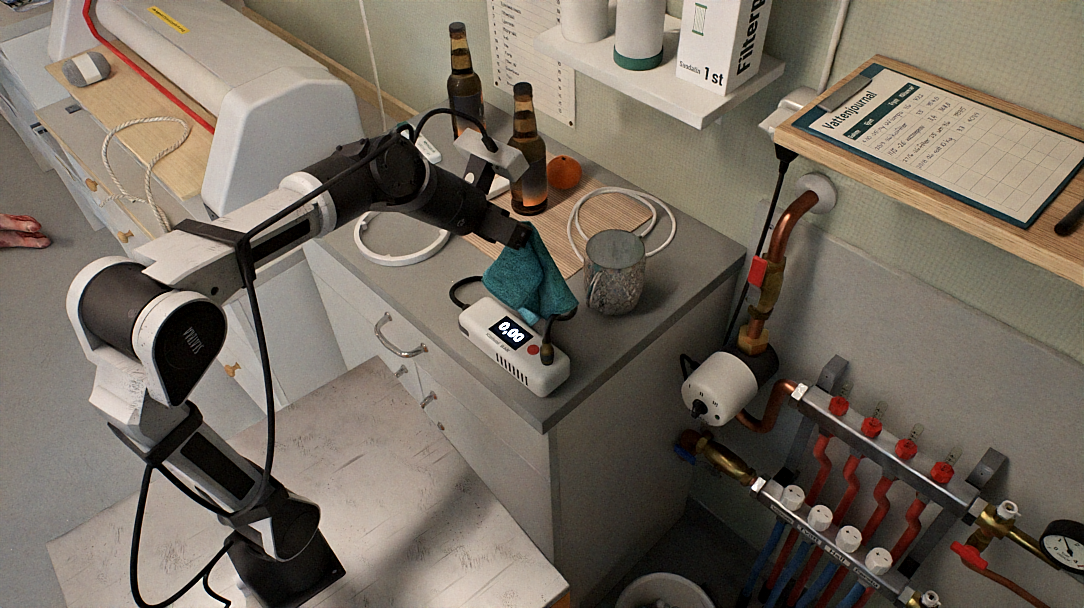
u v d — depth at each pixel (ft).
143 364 1.663
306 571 2.598
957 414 3.330
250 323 4.813
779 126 2.443
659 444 4.515
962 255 2.938
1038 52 2.362
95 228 8.513
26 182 9.210
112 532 2.854
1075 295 2.698
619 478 4.315
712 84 2.869
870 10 2.677
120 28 5.300
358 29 5.503
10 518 6.120
